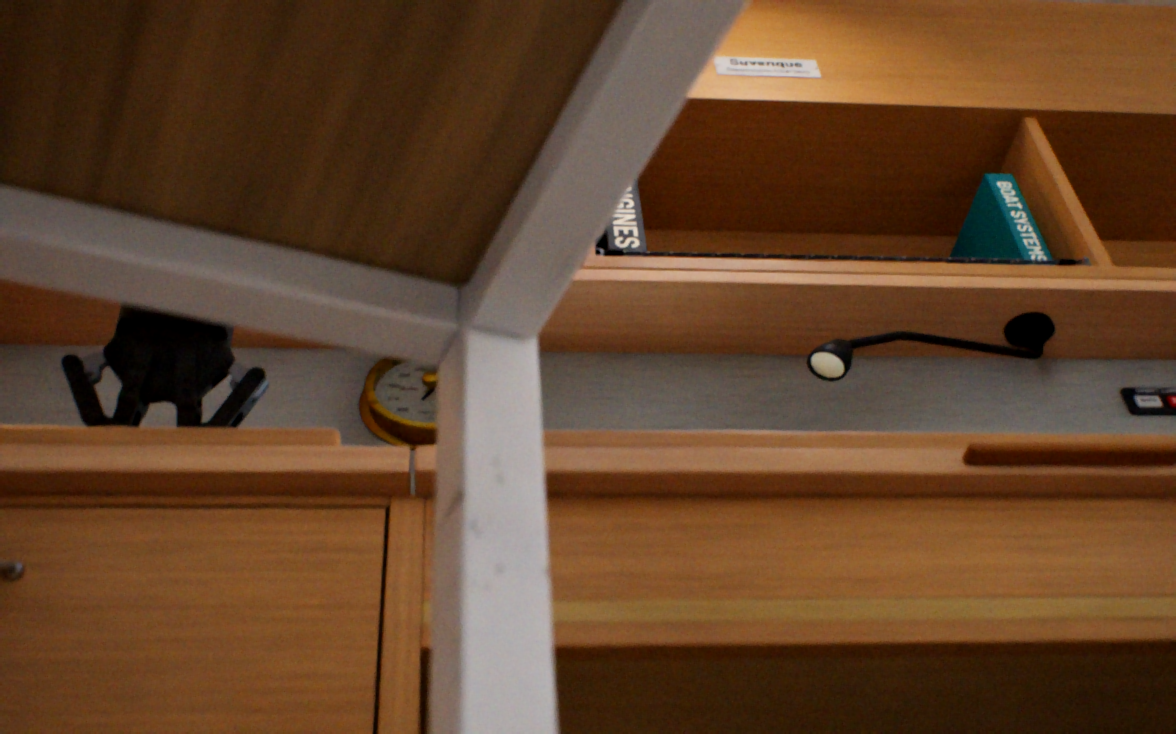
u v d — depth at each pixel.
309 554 0.692
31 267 0.470
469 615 0.415
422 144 0.471
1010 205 1.598
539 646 0.417
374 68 0.444
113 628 0.651
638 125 0.436
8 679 0.626
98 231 0.473
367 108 0.457
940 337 1.415
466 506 0.445
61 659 0.636
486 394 0.486
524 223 0.469
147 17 0.424
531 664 0.411
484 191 0.490
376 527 0.708
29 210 0.467
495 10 0.429
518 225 0.475
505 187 0.489
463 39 0.437
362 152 0.472
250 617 0.662
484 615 0.417
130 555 0.682
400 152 0.473
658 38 0.409
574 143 0.440
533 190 0.468
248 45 0.434
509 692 0.401
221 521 0.703
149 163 0.471
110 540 0.688
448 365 0.512
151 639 0.648
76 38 0.429
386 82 0.449
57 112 0.451
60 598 0.661
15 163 0.467
